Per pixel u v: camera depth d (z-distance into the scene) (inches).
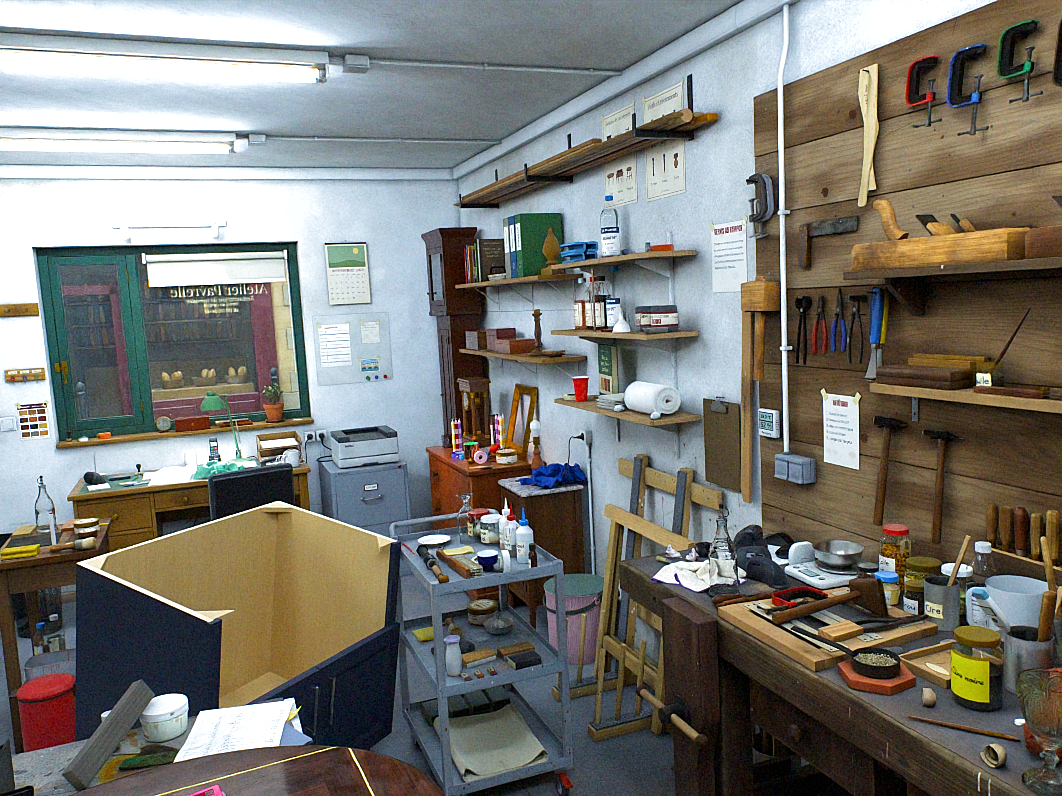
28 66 110.32
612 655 159.62
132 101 142.90
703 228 123.90
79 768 68.57
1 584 133.15
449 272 213.84
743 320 115.62
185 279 214.14
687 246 128.31
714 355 124.23
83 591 104.84
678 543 128.03
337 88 140.76
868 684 67.52
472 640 124.74
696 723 85.57
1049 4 72.03
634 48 126.84
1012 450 78.93
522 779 120.42
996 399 74.19
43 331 201.90
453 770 115.16
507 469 181.46
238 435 211.96
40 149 162.59
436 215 231.72
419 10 105.48
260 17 105.20
